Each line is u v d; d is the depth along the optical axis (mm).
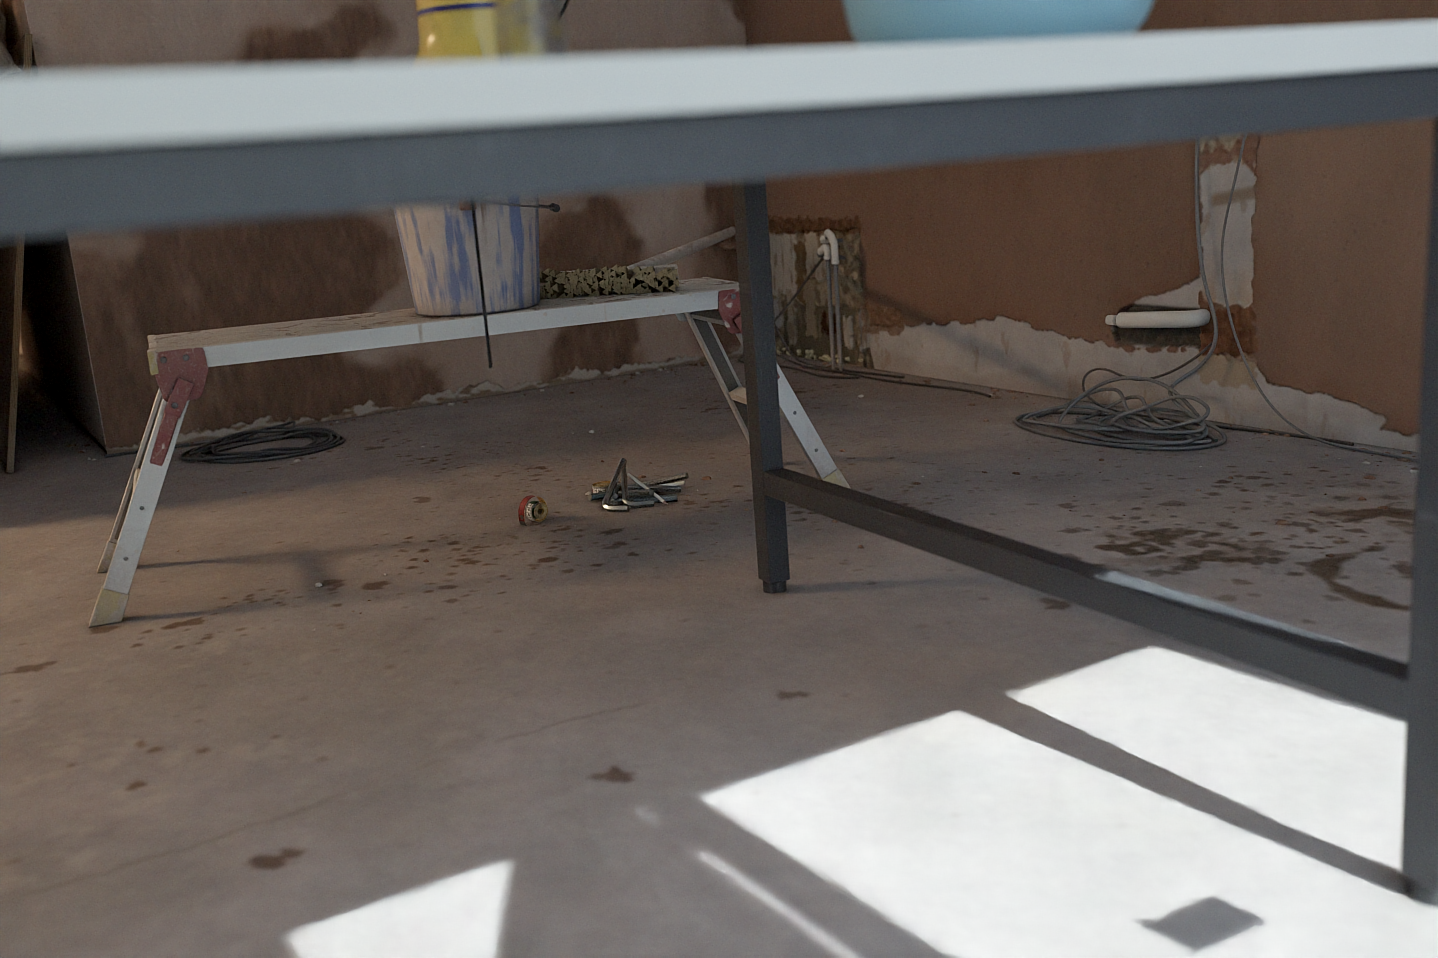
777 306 5159
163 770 1862
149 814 1734
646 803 1660
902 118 892
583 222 4812
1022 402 3931
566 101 774
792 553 2635
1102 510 2773
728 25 4974
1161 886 1401
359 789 1757
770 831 1570
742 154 842
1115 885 1409
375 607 2495
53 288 4639
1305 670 1413
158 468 2534
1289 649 1426
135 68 4027
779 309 5153
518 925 1415
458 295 2709
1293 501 2738
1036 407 3846
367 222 4434
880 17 1120
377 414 4527
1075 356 3884
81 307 4055
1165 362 3610
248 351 2570
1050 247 3889
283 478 3648
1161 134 998
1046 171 3851
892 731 1810
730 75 818
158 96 676
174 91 679
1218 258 3410
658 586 2494
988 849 1496
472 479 3471
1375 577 2266
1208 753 1685
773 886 1453
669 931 1384
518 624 2344
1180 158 3453
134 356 4149
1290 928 1315
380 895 1495
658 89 798
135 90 671
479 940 1394
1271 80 1040
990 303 4143
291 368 4387
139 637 2427
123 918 1491
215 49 4127
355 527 3079
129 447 4185
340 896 1500
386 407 4566
